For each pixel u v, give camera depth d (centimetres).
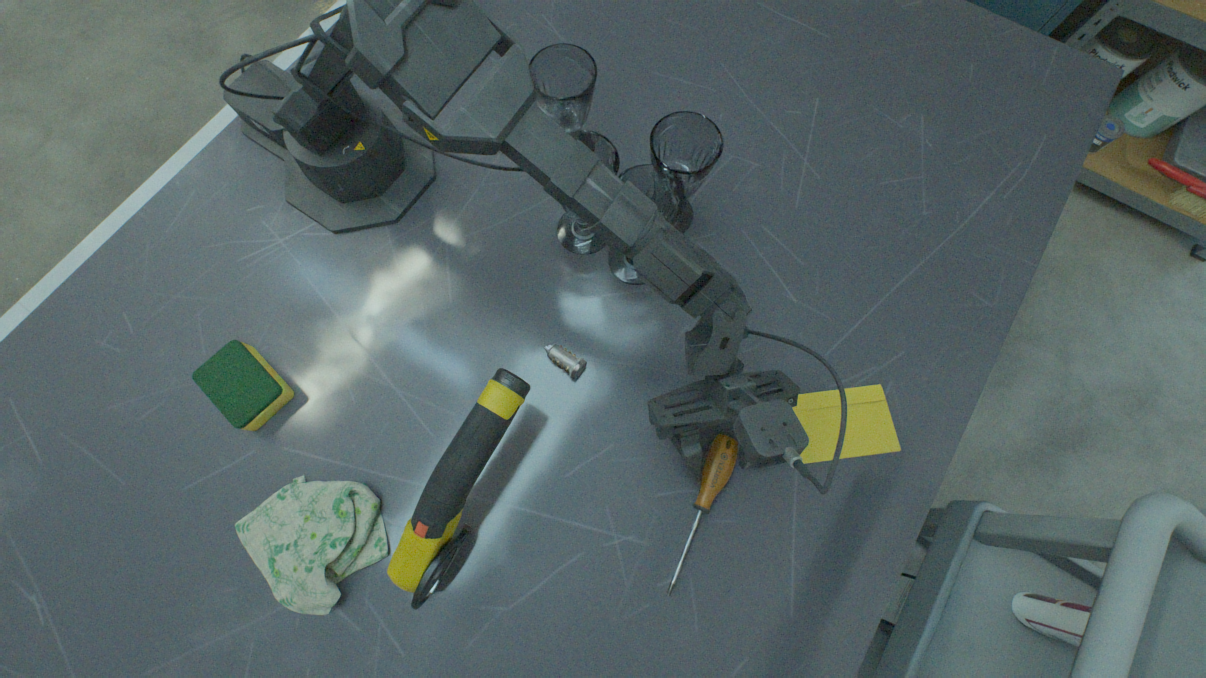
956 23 77.0
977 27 76.8
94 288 64.8
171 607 53.9
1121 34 130.4
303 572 51.8
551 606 53.8
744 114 72.3
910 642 69.3
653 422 50.1
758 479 57.5
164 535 56.0
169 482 57.7
